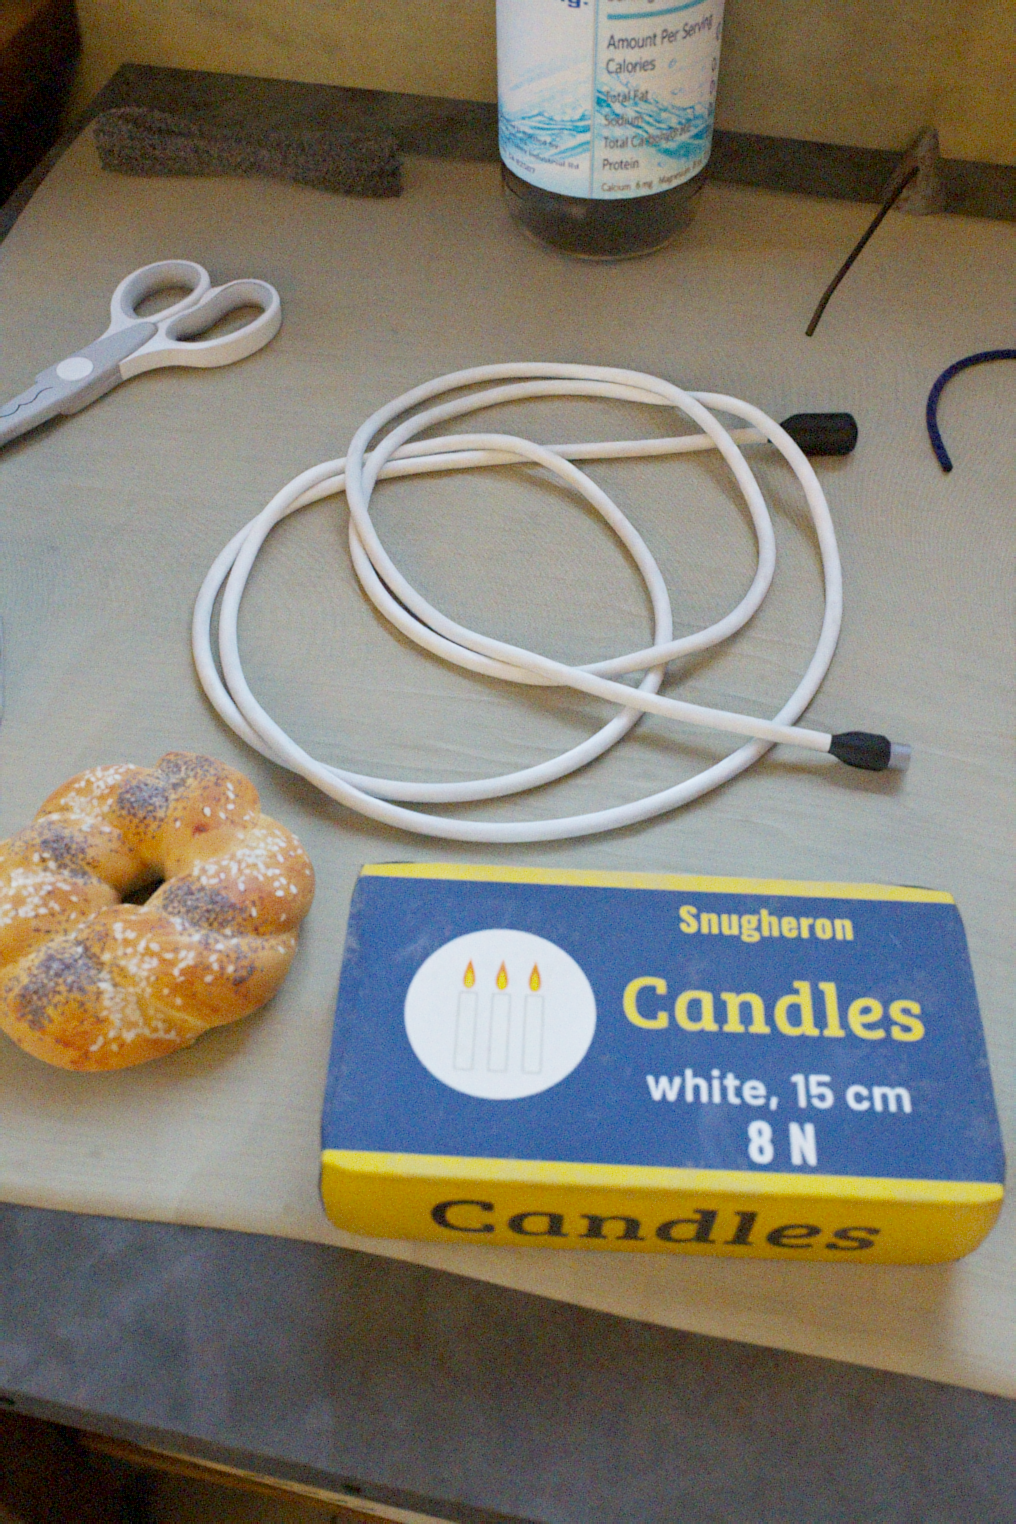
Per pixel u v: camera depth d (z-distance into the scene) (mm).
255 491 500
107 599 466
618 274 588
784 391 539
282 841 381
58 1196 340
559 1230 321
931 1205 301
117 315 550
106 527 488
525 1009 328
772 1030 325
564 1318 323
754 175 641
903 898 349
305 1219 337
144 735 430
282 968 365
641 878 352
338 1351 318
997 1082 361
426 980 333
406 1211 318
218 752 426
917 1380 315
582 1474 303
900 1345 320
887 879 400
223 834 374
